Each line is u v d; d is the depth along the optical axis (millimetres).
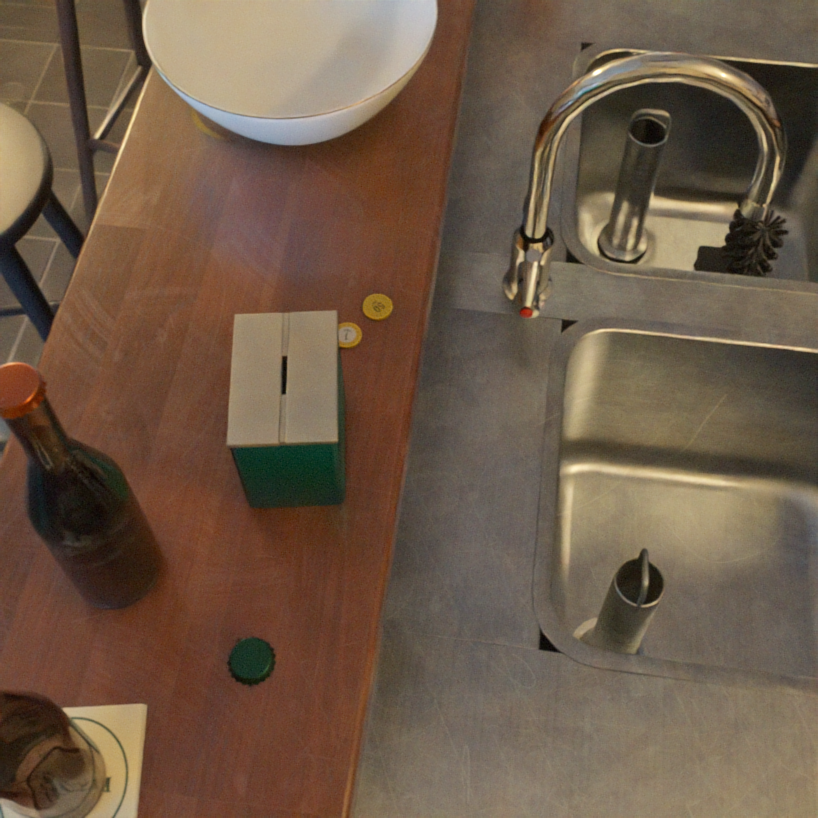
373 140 928
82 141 2064
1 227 1361
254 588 709
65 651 688
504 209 1152
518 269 1035
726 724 858
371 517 736
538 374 1038
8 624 698
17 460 763
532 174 953
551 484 973
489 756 846
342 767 647
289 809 635
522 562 934
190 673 679
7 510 742
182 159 919
